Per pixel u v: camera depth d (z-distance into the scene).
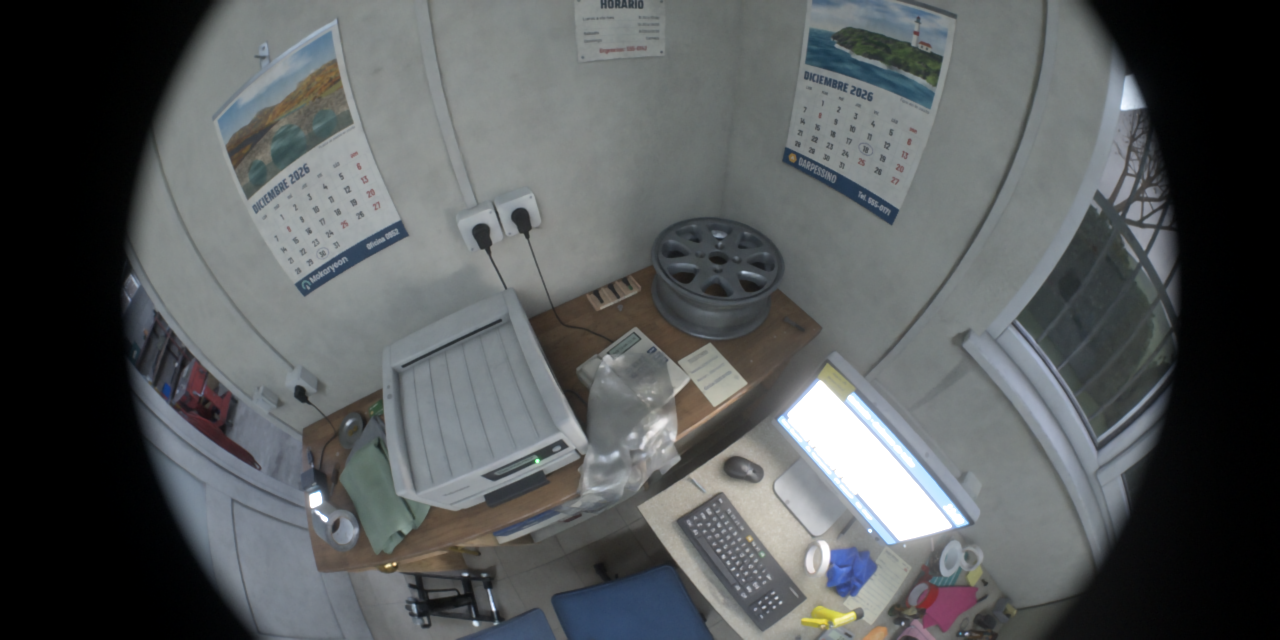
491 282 0.708
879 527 0.431
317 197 0.321
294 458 0.971
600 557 1.034
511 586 0.875
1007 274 0.304
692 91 0.663
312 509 0.312
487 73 0.408
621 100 0.593
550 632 0.460
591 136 0.617
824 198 0.655
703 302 0.693
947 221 0.400
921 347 0.539
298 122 0.218
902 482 0.376
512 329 0.594
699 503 0.651
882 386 0.668
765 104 0.666
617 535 1.114
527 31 0.391
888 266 0.567
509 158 0.547
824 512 0.586
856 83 0.433
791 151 0.668
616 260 0.911
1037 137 0.159
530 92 0.480
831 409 0.514
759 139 0.743
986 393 0.381
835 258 0.699
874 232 0.570
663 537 0.591
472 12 0.311
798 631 0.362
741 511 0.628
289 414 0.443
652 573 0.699
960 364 0.444
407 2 0.226
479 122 0.463
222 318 0.201
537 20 0.384
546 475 0.548
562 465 0.543
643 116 0.648
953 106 0.288
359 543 0.328
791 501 0.622
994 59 0.162
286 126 0.201
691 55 0.589
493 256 0.668
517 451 0.423
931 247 0.453
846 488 0.514
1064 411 0.181
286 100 0.174
